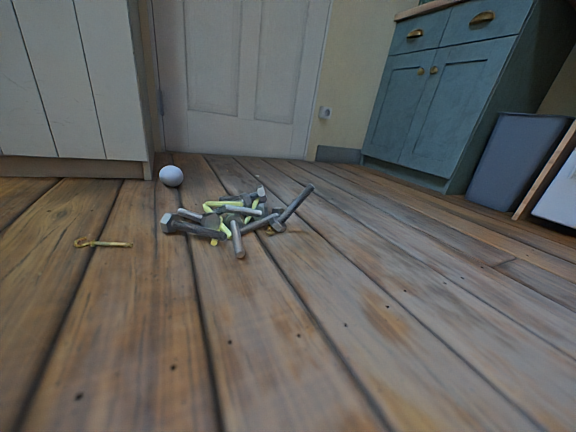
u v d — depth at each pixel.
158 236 0.449
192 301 0.317
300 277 0.399
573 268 0.601
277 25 1.088
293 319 0.314
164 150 1.120
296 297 0.354
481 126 1.045
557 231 0.885
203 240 0.460
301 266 0.429
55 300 0.286
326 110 1.364
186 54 0.997
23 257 0.344
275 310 0.324
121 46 0.553
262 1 1.022
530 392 0.268
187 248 0.431
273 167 1.177
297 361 0.261
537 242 0.738
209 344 0.268
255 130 1.267
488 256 0.588
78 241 0.387
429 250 0.571
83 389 0.207
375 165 1.592
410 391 0.249
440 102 1.149
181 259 0.395
